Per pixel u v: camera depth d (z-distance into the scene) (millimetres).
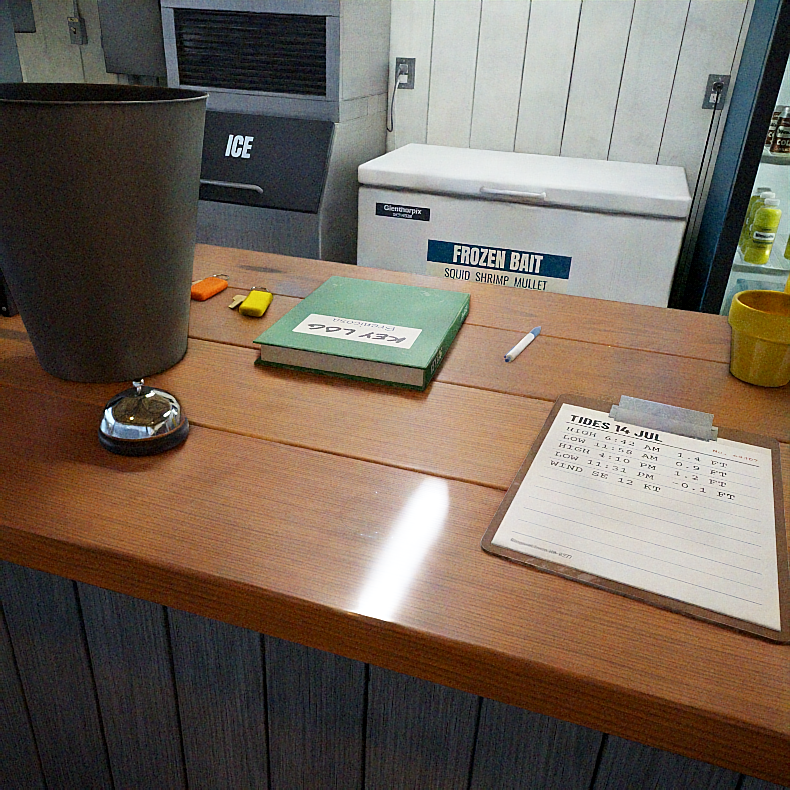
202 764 1078
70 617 1026
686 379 902
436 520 622
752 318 855
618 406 805
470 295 1155
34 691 1133
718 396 863
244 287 1143
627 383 885
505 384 868
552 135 2960
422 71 3013
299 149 2553
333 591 539
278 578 549
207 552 572
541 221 2427
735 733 457
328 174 2560
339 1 2403
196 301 1076
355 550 582
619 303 1150
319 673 916
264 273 1210
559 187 2354
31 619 1057
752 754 460
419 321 958
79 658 1061
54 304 771
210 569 555
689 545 599
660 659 494
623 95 2824
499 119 2997
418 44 2975
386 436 746
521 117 2968
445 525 616
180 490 645
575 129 2925
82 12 3366
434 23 2924
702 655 499
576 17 2764
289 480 666
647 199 2287
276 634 551
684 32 2682
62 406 773
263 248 2678
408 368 842
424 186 2487
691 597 543
